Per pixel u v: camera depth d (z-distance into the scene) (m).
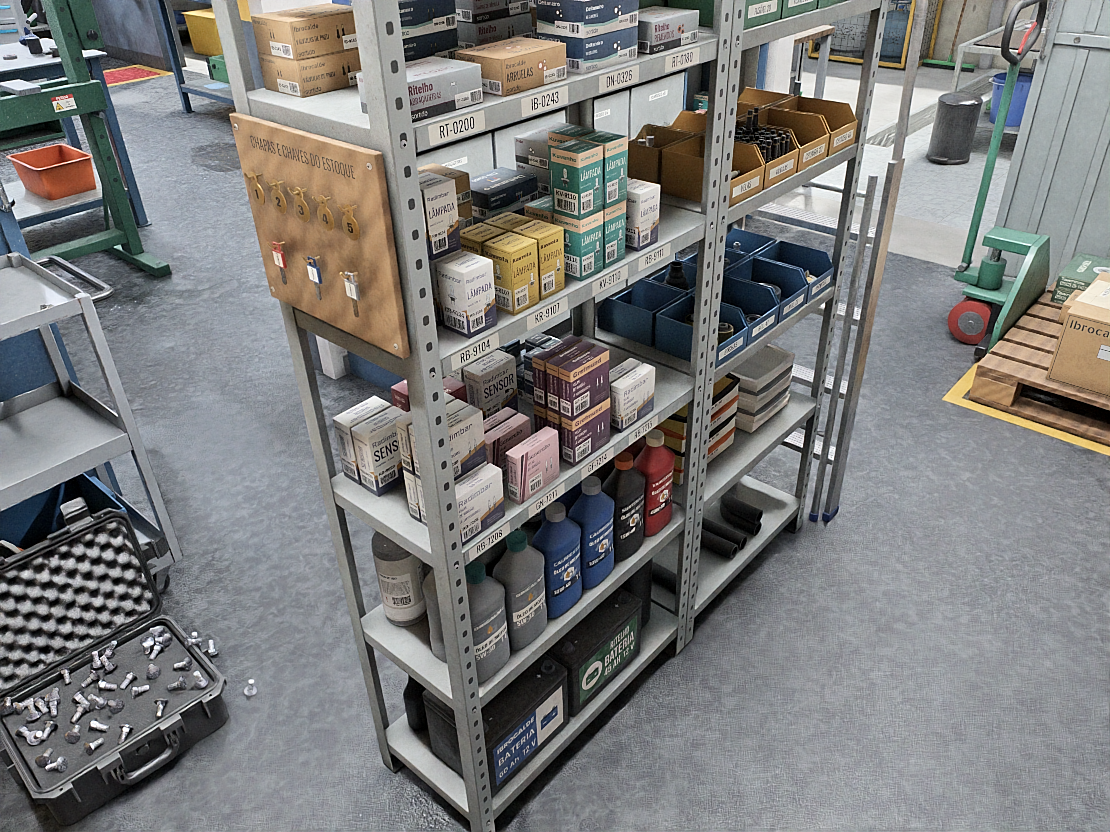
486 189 1.434
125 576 2.035
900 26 7.383
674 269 1.956
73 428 2.205
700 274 1.631
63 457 2.099
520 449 1.394
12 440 2.166
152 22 7.913
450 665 1.458
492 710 1.701
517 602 1.544
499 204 1.441
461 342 1.184
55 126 3.836
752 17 1.429
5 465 2.077
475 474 1.342
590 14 1.150
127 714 1.900
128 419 2.088
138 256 4.258
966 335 3.417
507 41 1.153
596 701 1.925
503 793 1.744
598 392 1.489
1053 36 3.320
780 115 1.846
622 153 1.304
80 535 1.923
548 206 1.337
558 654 1.815
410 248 1.037
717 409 2.017
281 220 1.159
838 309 2.251
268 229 1.192
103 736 1.854
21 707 1.896
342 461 1.484
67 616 1.972
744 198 1.620
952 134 5.193
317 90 1.117
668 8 1.348
